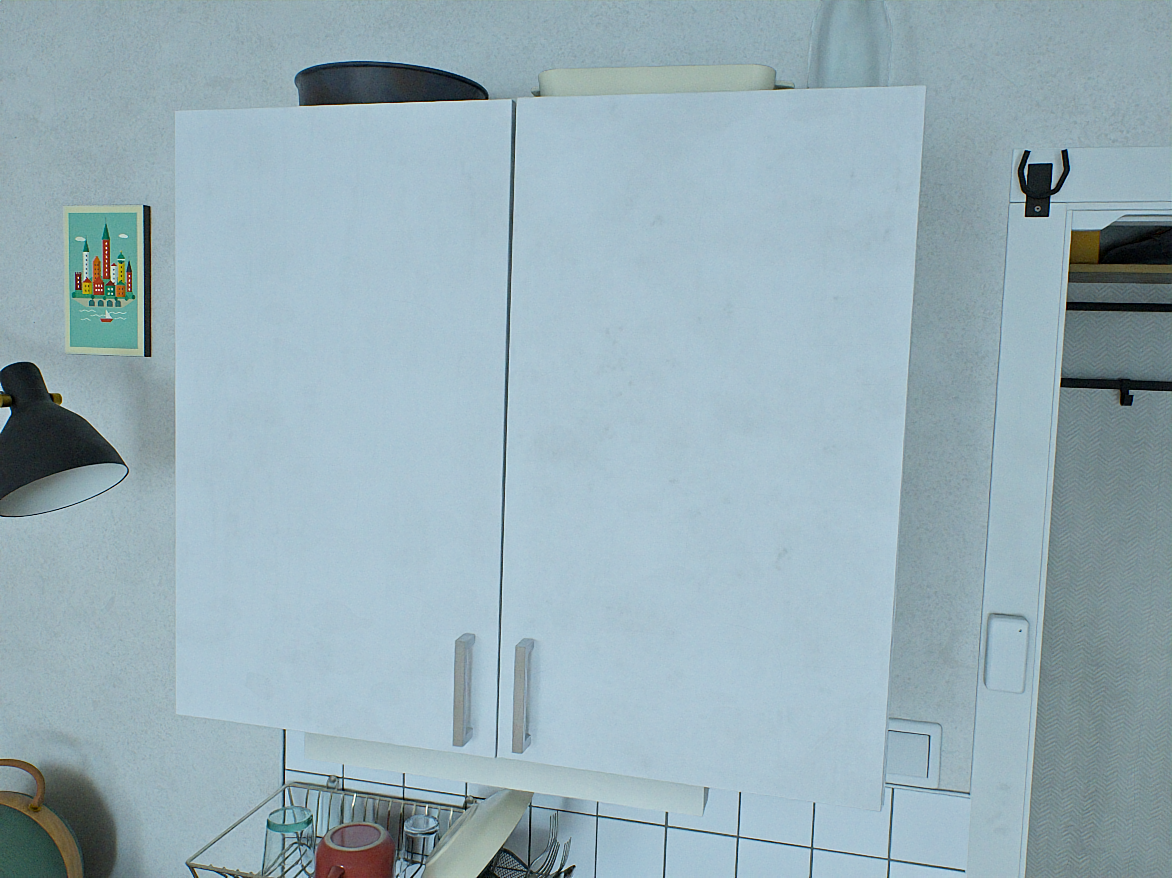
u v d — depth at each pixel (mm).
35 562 1619
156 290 1526
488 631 1048
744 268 955
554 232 999
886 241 921
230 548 1119
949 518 1262
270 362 1089
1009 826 1263
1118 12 1173
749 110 943
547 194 998
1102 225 1197
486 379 1029
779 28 1270
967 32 1215
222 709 1137
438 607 1061
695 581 989
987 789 1266
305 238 1068
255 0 1449
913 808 1291
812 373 946
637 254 980
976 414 1245
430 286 1037
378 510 1070
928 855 1291
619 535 1005
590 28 1330
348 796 1497
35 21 1545
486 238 1018
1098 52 1182
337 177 1054
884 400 932
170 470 1543
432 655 1066
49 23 1539
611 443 1000
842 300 935
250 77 1460
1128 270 2199
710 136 954
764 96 939
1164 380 2466
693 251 966
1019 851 1262
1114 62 1178
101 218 1521
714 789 1355
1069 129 1195
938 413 1256
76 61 1532
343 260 1059
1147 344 2470
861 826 1310
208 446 1117
